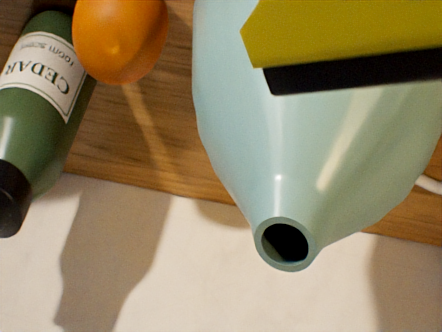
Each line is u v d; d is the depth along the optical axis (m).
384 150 0.397
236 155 0.400
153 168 0.633
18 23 0.593
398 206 0.602
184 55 0.577
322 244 0.388
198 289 0.599
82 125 0.627
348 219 0.398
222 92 0.407
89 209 0.638
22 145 0.523
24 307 0.593
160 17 0.529
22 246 0.621
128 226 0.629
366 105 0.389
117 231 0.627
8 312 0.591
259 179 0.389
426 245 0.617
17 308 0.593
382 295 0.594
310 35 0.055
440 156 0.574
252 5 0.401
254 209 0.388
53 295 0.598
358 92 0.388
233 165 0.403
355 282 0.600
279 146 0.386
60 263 0.612
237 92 0.400
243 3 0.405
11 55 0.565
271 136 0.388
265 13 0.061
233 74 0.402
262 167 0.389
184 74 0.585
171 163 0.627
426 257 0.611
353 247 0.616
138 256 0.615
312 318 0.585
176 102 0.598
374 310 0.588
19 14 0.589
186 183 0.633
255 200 0.389
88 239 0.623
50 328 0.584
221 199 0.634
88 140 0.633
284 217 0.378
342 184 0.388
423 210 0.599
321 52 0.054
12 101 0.531
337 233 0.398
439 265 0.607
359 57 0.053
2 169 0.514
